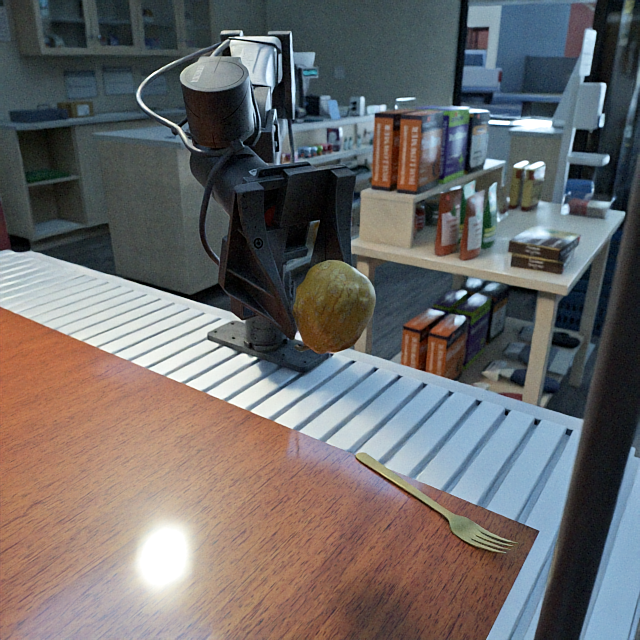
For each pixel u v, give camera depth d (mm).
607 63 2960
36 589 494
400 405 779
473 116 2030
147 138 3051
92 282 1192
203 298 3479
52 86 4442
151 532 557
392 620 470
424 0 5253
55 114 4200
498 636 458
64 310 1057
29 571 512
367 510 587
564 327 3105
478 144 2130
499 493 612
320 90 6134
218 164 508
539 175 2284
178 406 762
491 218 1784
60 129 4346
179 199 3054
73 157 4371
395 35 5505
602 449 210
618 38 2918
